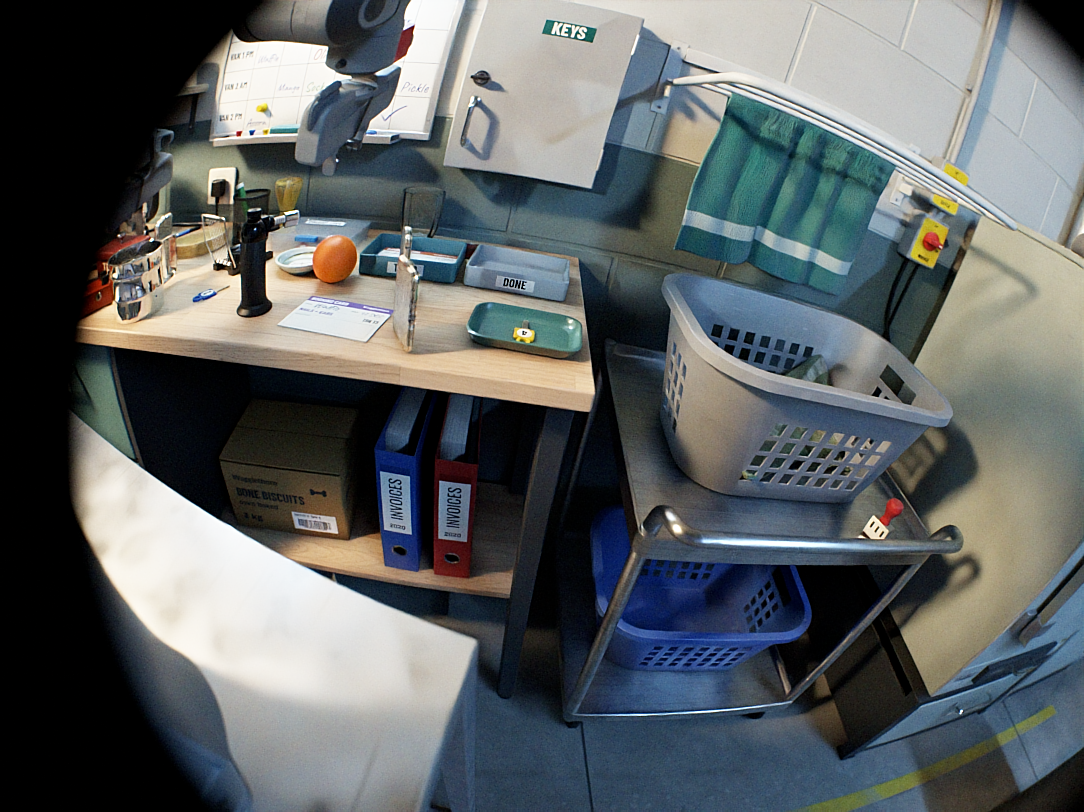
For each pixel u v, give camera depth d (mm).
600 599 972
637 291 1084
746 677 1167
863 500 904
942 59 795
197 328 471
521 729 1046
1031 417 836
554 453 688
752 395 662
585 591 1264
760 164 810
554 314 713
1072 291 730
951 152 930
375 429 1177
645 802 967
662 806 967
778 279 1111
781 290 1128
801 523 799
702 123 881
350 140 515
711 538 586
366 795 205
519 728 1047
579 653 1110
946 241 1092
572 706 940
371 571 961
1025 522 817
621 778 1008
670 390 847
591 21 670
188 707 158
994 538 891
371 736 237
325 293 628
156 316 459
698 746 1125
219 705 200
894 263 1117
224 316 510
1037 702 1407
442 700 276
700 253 893
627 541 1250
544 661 1221
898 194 1004
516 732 1036
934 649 983
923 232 1018
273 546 902
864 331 985
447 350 592
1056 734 1268
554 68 716
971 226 1070
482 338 610
